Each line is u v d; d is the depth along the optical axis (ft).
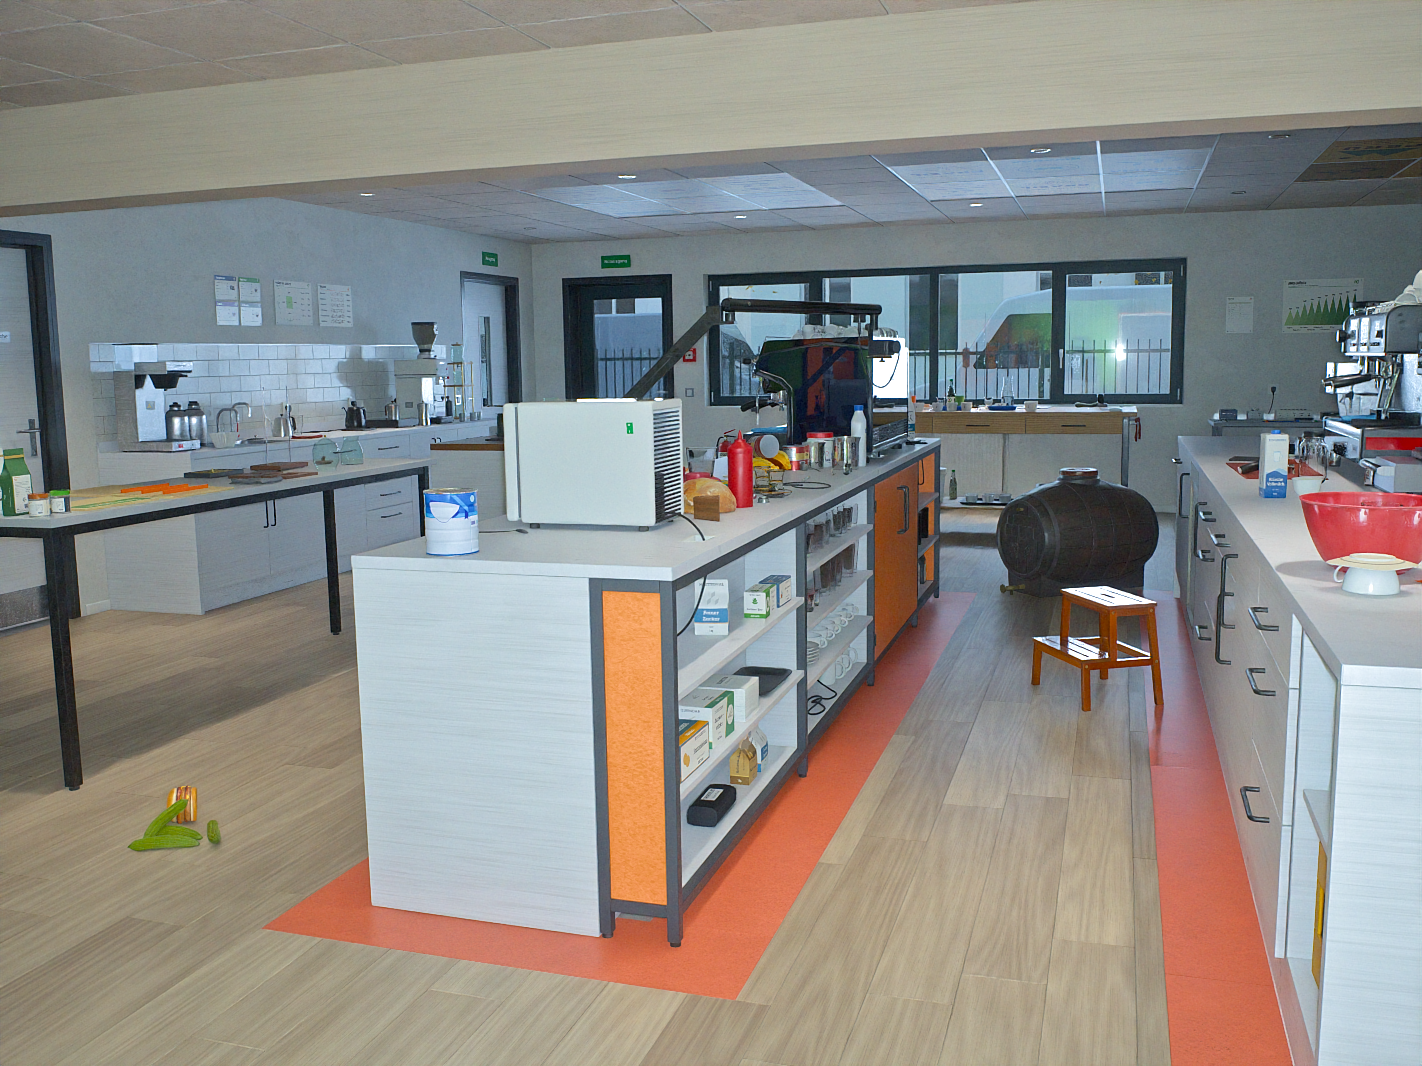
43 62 15.198
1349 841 6.124
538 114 15.398
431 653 9.968
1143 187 29.014
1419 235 32.533
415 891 10.312
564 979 9.174
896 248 36.788
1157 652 16.009
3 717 16.335
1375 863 6.099
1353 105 12.651
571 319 40.428
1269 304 33.877
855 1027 8.440
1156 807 12.427
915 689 17.040
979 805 12.592
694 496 12.324
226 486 16.176
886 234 36.825
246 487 15.991
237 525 23.902
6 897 10.701
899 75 14.009
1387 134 21.906
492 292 38.694
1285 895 8.114
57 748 14.959
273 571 24.972
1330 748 7.854
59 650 13.219
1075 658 15.925
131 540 23.288
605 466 11.176
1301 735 7.898
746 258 38.219
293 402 28.882
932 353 37.321
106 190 17.547
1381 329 13.861
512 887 10.017
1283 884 8.109
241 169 16.814
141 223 24.186
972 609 22.336
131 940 9.873
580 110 15.223
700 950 9.597
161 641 20.808
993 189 29.076
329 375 30.181
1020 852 11.375
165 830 12.012
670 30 14.442
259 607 23.640
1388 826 6.059
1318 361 33.681
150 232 24.422
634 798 9.610
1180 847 11.403
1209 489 15.152
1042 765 13.781
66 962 9.507
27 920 10.246
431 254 34.509
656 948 9.642
